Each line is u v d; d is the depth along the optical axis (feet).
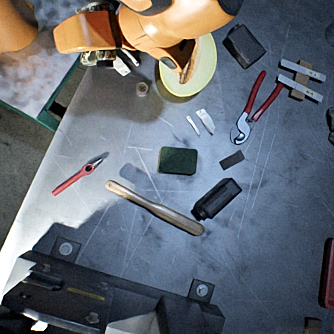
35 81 2.794
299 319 2.700
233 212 2.734
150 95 2.741
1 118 4.834
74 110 2.547
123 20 1.393
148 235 2.512
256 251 2.720
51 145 2.447
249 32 2.954
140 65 2.769
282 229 2.822
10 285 1.950
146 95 2.731
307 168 3.007
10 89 2.723
